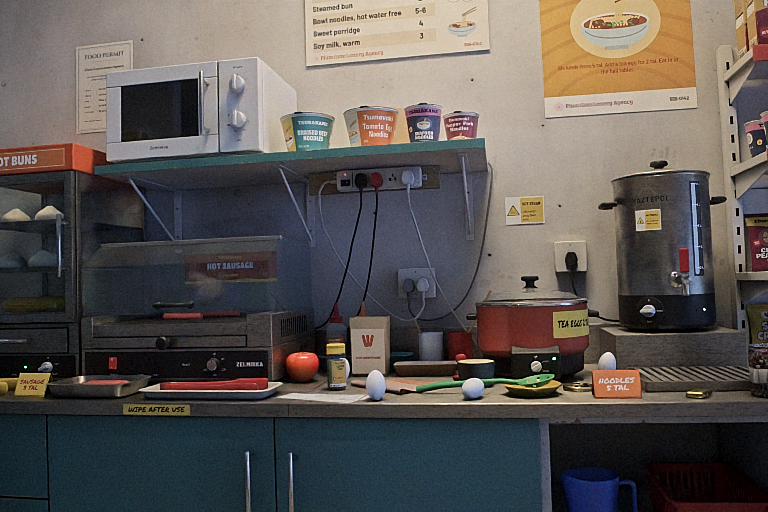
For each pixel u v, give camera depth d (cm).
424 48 194.3
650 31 183.4
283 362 164.5
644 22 183.8
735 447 160.6
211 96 169.6
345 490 134.1
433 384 141.0
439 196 192.5
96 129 213.1
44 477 146.5
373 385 133.9
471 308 189.6
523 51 189.7
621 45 184.7
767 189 172.7
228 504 138.4
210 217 204.9
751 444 149.8
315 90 200.4
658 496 145.3
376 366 168.5
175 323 165.6
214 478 139.2
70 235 167.9
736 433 159.6
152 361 162.2
